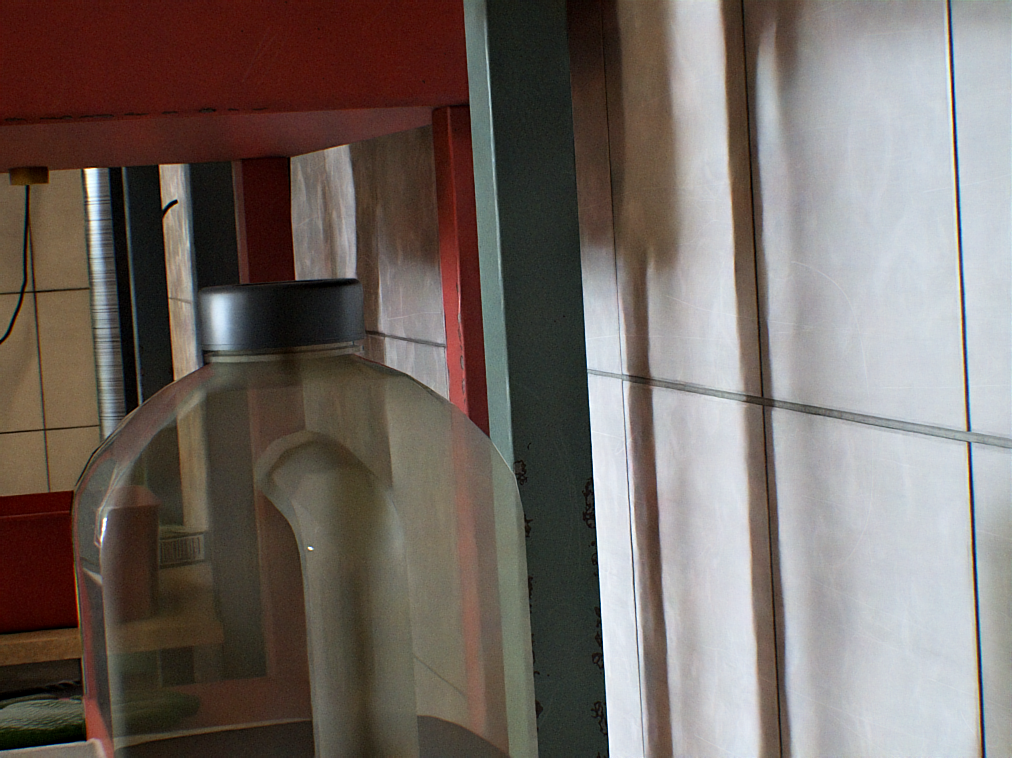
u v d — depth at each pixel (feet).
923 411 2.781
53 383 13.395
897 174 2.801
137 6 3.541
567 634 3.258
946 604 2.760
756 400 3.340
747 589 3.419
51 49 3.512
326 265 6.533
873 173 2.869
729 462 3.453
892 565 2.903
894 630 2.913
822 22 2.988
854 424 2.989
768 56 3.178
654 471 3.802
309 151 5.606
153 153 5.101
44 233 13.337
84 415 13.449
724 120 3.362
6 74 3.497
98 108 3.535
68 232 13.371
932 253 2.724
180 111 3.570
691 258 3.546
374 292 5.909
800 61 3.069
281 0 3.596
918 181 2.746
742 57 3.277
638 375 3.849
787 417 3.211
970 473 2.681
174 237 9.977
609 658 4.133
